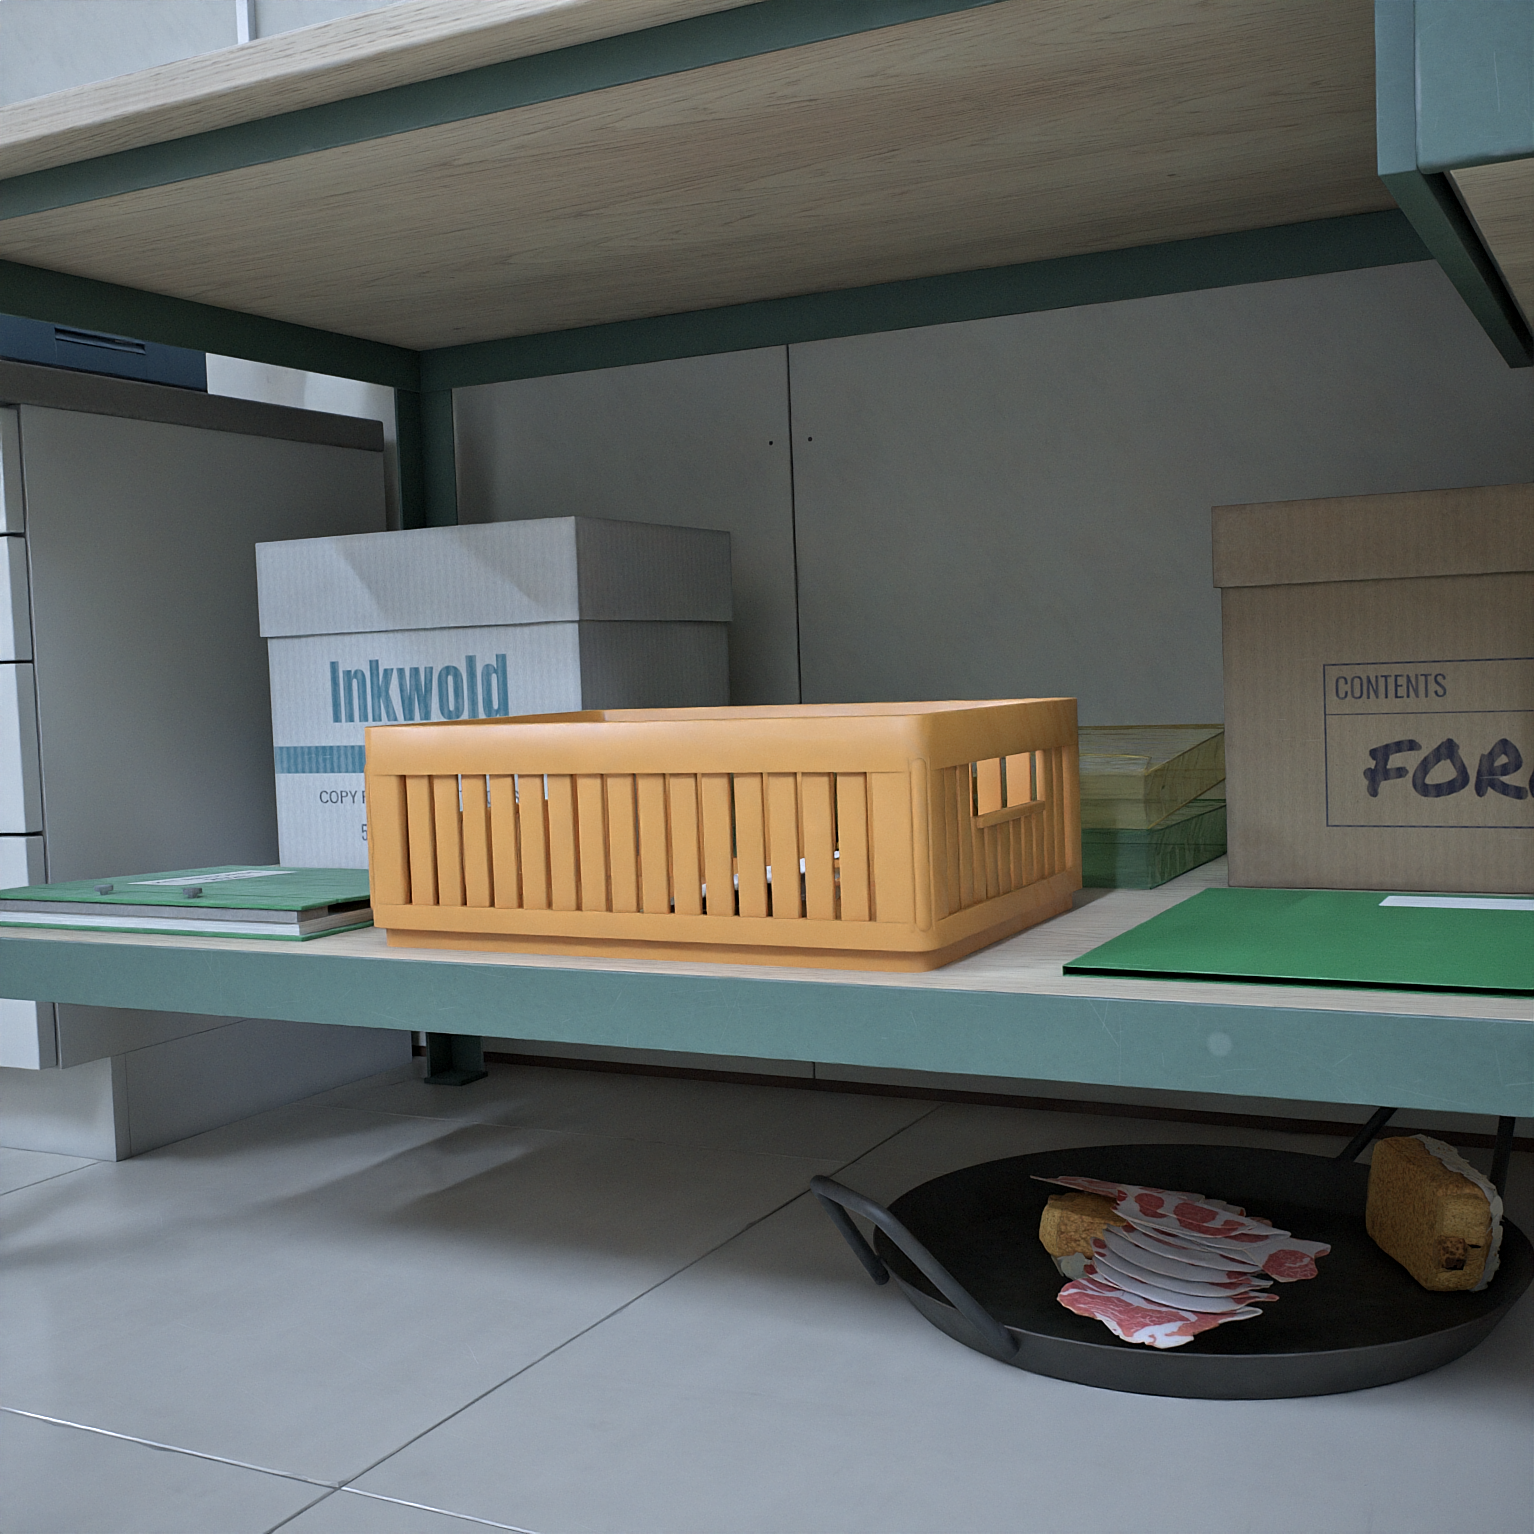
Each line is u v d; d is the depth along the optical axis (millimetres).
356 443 1755
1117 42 925
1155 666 1466
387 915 1031
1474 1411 908
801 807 1186
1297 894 1077
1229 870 1158
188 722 1561
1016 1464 868
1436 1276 1054
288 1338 1072
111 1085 1482
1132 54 944
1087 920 1039
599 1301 1115
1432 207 788
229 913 1101
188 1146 1528
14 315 1305
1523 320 1118
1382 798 1111
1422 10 699
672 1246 1215
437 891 1089
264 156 996
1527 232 848
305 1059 1689
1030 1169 1281
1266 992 803
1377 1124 1243
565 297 1502
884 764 879
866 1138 1472
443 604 1375
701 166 1125
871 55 930
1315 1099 762
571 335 1638
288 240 1273
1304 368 1395
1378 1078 749
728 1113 1571
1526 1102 723
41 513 1423
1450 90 696
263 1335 1078
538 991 947
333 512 1730
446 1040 1755
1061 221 1303
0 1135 1550
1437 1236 1056
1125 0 866
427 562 1380
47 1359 1053
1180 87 1003
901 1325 1055
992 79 977
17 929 1178
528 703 1350
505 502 1755
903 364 1551
